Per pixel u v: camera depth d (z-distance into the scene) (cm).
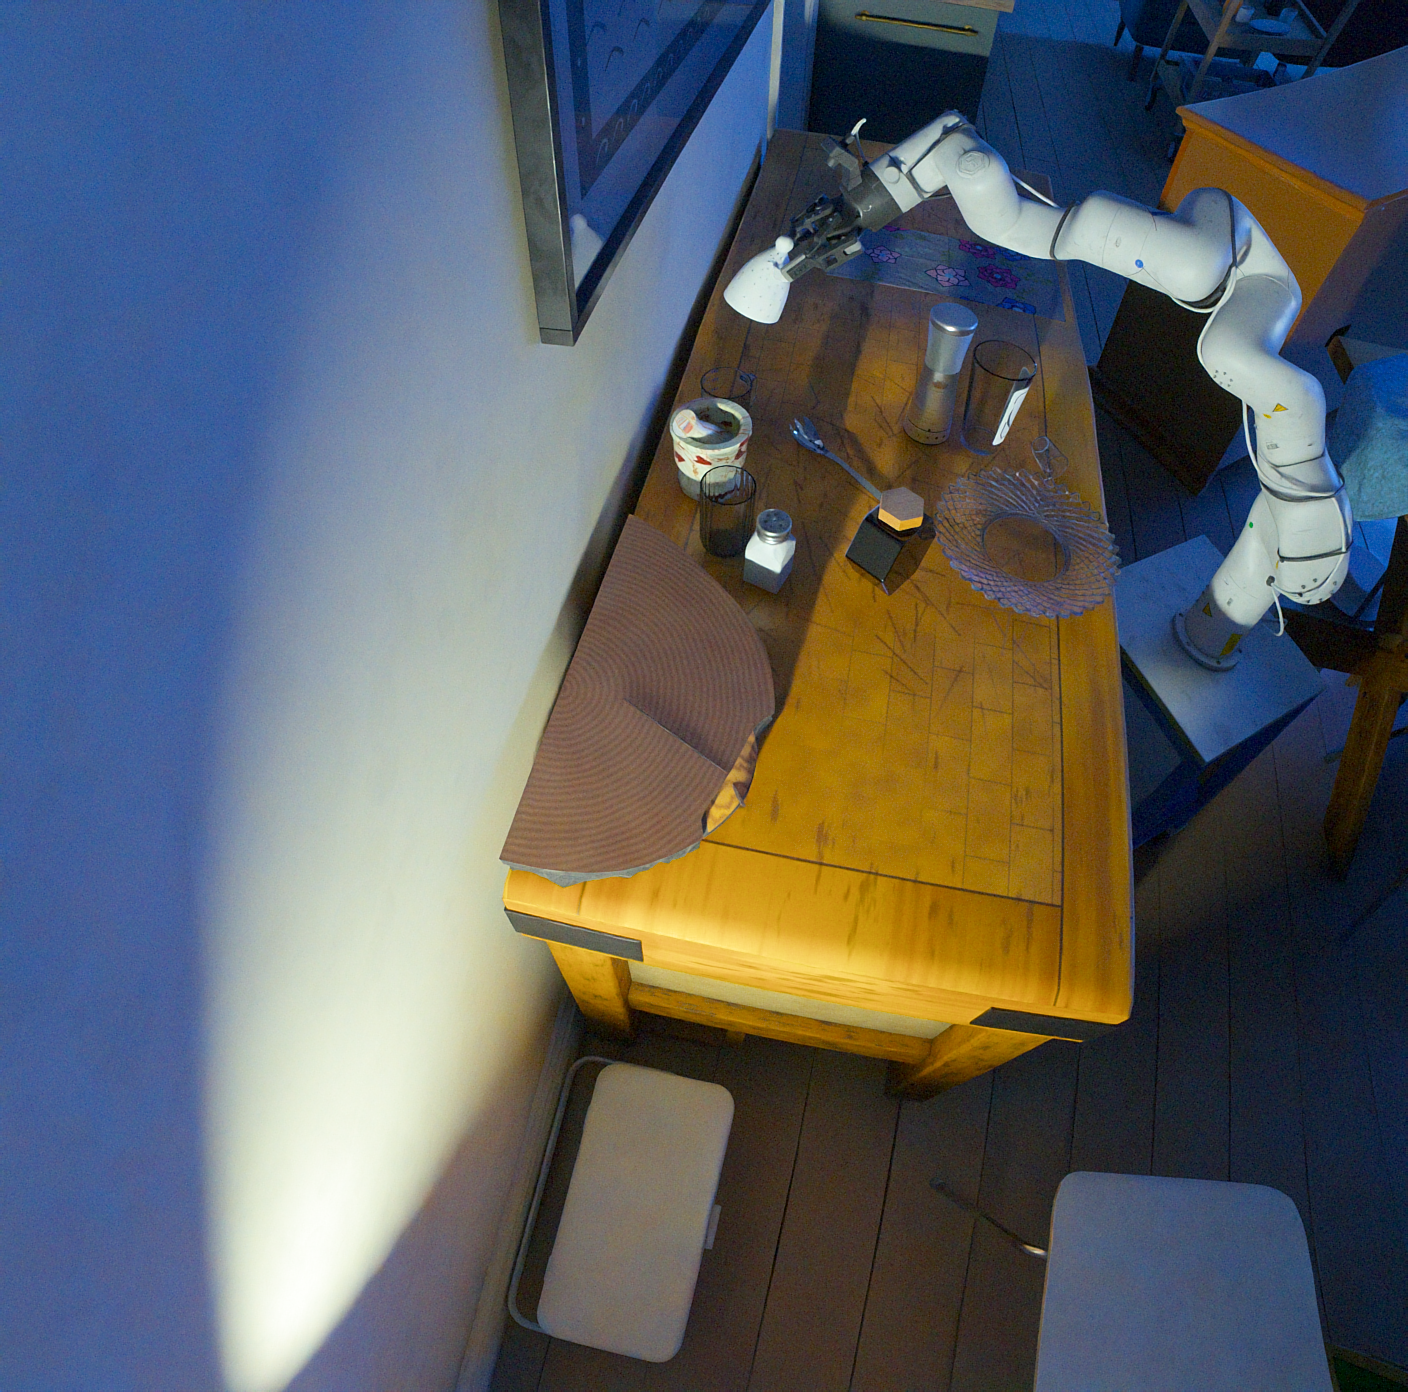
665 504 112.4
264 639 41.8
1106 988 77.6
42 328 23.8
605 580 97.6
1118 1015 77.2
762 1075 148.2
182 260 29.3
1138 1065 146.1
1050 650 100.5
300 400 40.3
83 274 24.8
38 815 27.9
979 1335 122.8
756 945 81.3
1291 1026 147.7
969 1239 131.5
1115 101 391.7
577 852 78.4
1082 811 88.5
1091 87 401.3
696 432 103.9
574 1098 146.0
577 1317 109.9
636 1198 119.4
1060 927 81.2
